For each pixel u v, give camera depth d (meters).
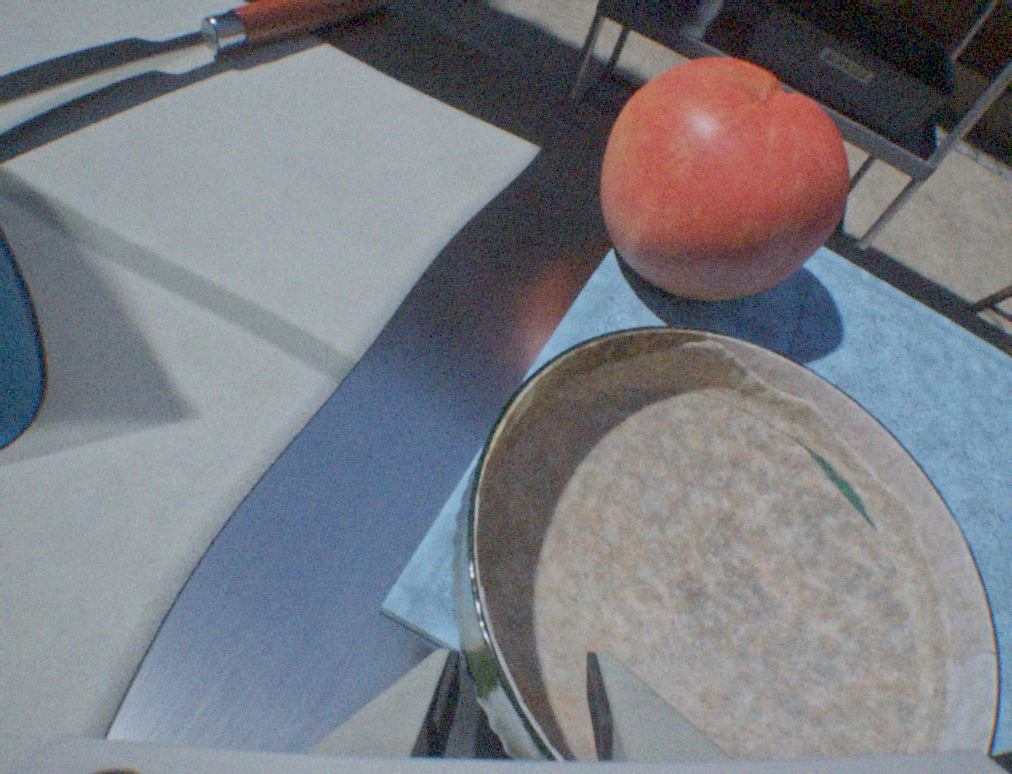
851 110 1.355
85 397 0.180
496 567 0.160
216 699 0.148
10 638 0.142
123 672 0.145
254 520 0.174
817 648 0.176
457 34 2.133
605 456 0.191
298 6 0.290
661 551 0.188
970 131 2.853
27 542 0.155
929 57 1.460
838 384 0.256
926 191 2.378
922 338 0.288
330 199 0.248
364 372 0.209
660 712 0.109
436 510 0.189
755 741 0.159
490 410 0.213
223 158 0.246
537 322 0.239
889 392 0.261
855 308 0.287
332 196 0.249
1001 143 2.837
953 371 0.280
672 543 0.190
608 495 0.189
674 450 0.199
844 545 0.189
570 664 0.159
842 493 0.194
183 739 0.142
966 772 0.052
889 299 0.298
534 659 0.154
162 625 0.154
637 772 0.056
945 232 2.239
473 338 0.228
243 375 0.196
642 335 0.179
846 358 0.266
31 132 0.230
